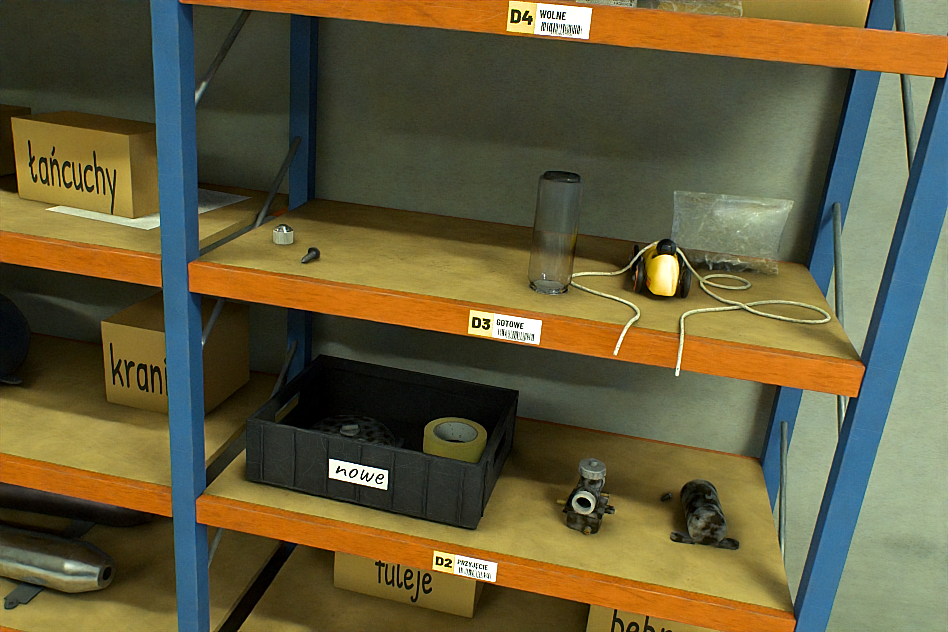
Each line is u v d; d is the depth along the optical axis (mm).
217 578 1760
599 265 1397
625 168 1559
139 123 1478
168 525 1915
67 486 1411
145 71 1691
